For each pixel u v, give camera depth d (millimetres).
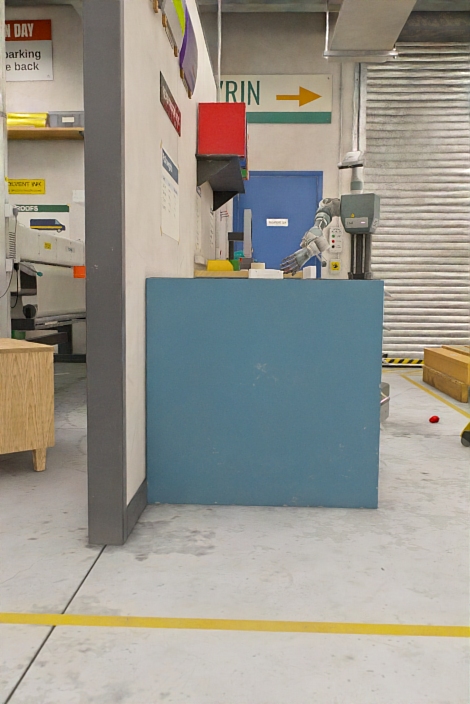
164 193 2794
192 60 3385
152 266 2531
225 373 2392
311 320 2362
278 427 2401
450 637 1514
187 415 2411
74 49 6896
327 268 6990
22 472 2846
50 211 7054
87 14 1906
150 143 2452
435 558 1965
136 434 2259
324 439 2398
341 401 2384
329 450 2401
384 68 6745
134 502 2209
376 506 2413
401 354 6986
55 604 1654
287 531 2175
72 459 3073
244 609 1638
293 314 2363
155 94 2546
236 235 4682
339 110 6842
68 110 6954
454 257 6887
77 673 1357
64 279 5588
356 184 3800
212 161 4055
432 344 6975
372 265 6919
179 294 2373
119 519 2036
